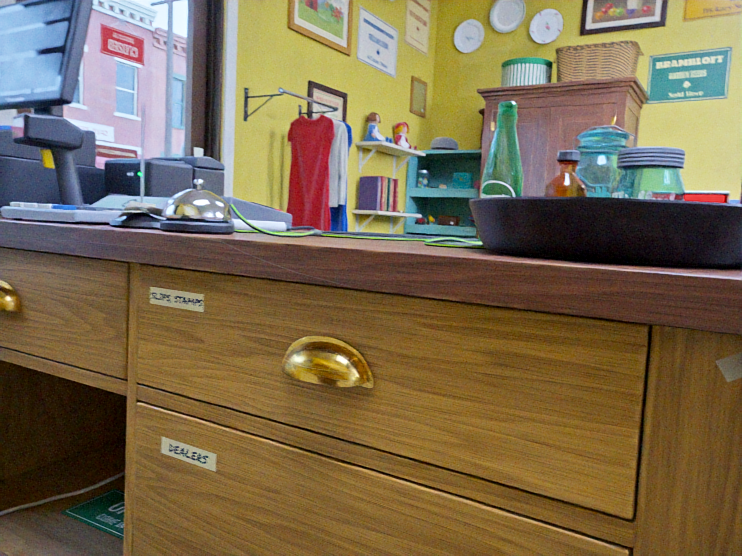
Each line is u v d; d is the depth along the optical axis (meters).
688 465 0.407
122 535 0.991
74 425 1.301
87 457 1.300
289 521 0.592
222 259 0.596
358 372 0.531
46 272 0.787
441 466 0.504
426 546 0.514
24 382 1.202
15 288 0.826
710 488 0.401
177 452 0.672
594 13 3.958
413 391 0.514
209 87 2.783
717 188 3.650
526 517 0.471
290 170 3.067
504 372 0.471
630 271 0.402
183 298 0.656
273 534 0.603
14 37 1.315
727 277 0.374
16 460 1.203
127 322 0.712
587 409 0.440
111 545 0.966
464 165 4.454
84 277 0.746
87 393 1.320
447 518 0.502
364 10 3.706
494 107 3.791
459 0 4.445
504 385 0.471
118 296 0.714
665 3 3.733
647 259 0.460
